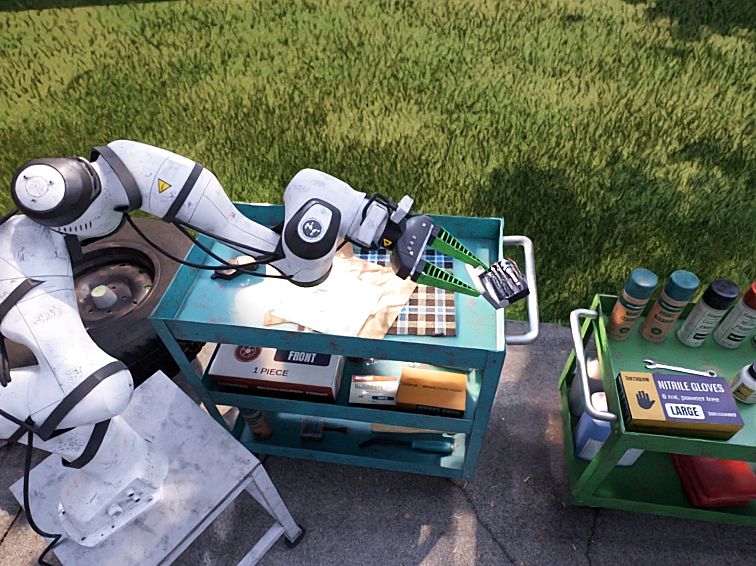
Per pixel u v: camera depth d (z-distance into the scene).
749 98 3.068
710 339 1.314
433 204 2.588
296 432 1.604
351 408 1.241
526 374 1.874
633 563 1.436
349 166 2.779
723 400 1.116
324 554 1.485
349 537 1.514
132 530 0.980
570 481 1.453
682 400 1.120
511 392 1.825
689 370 1.246
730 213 2.386
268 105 3.363
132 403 1.173
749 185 2.567
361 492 1.603
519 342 1.003
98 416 0.782
